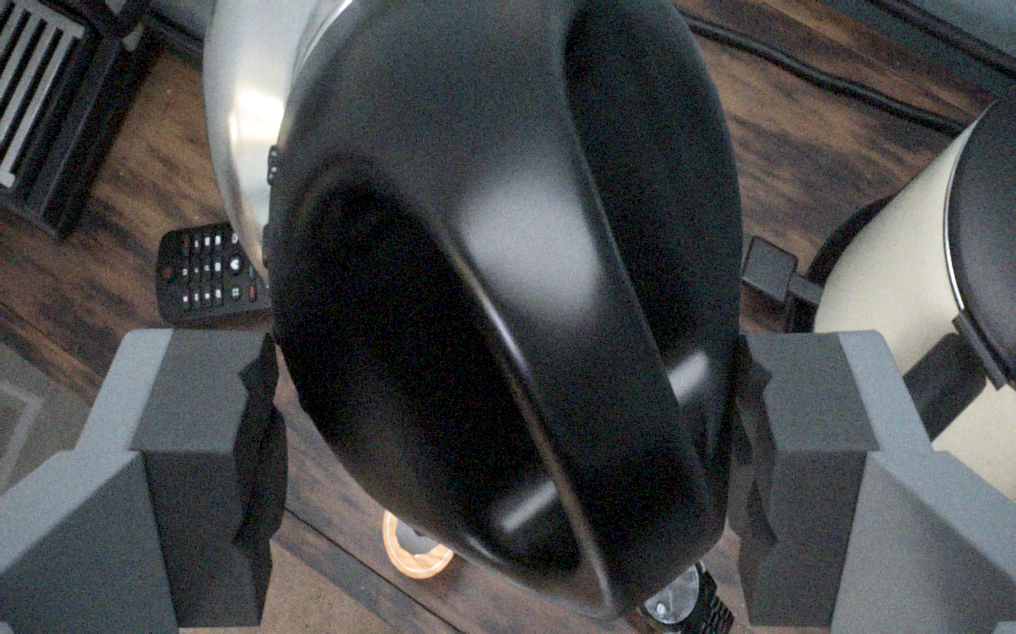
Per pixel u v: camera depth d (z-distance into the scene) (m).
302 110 0.085
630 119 0.088
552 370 0.065
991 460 0.441
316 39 0.101
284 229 0.087
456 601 0.597
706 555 0.592
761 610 0.096
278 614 1.458
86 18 0.652
